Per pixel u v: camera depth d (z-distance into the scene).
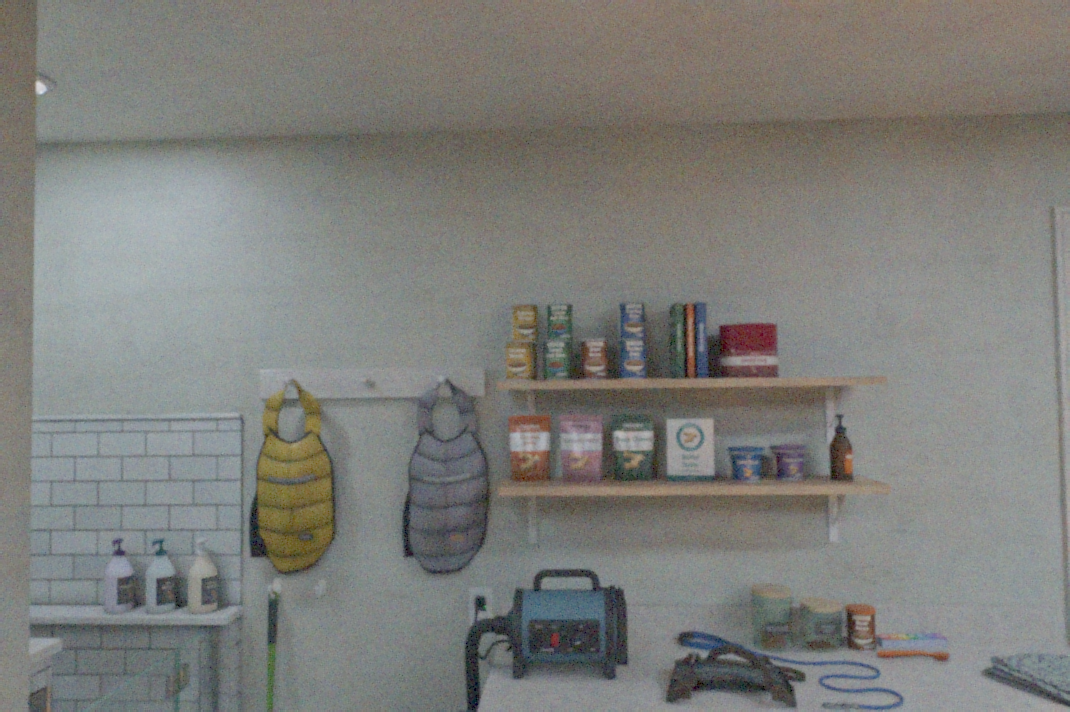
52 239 2.576
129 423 2.527
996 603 2.367
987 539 2.376
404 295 2.504
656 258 2.464
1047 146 2.411
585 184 2.486
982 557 2.375
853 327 2.422
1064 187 2.404
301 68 2.011
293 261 2.528
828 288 2.431
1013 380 2.390
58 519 2.528
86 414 2.547
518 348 2.249
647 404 2.448
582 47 1.907
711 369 2.441
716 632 2.390
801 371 2.426
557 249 2.483
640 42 1.883
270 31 1.801
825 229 2.439
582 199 2.484
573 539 2.445
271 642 2.429
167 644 2.411
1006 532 2.374
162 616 2.373
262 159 2.547
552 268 2.481
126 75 2.041
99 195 2.573
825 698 1.912
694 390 2.442
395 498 2.480
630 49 1.922
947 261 2.414
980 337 2.400
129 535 2.513
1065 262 2.376
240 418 2.514
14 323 1.436
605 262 2.473
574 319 2.471
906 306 2.416
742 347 2.240
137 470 2.520
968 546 2.378
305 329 2.518
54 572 2.522
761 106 2.329
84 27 1.769
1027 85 2.189
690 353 2.273
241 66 1.994
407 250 2.509
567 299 2.475
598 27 1.801
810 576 2.400
